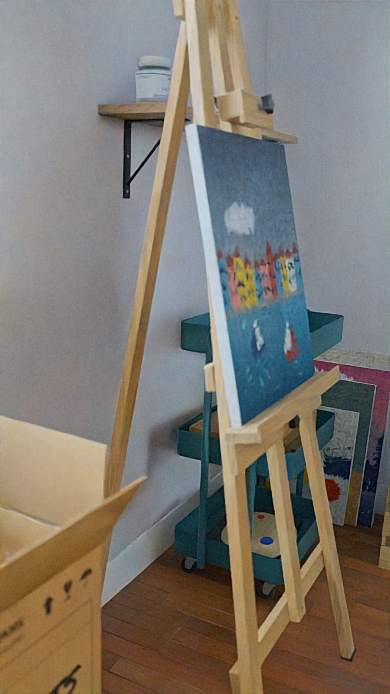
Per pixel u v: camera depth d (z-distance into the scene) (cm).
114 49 150.6
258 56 220.4
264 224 124.8
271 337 123.6
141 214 170.5
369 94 212.7
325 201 226.1
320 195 226.5
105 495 150.1
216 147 109.1
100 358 163.1
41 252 138.5
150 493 195.8
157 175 128.3
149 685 149.3
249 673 111.2
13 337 134.5
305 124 224.4
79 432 159.6
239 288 112.8
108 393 168.5
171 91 123.6
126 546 187.5
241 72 125.5
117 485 151.1
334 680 152.9
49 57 132.2
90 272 154.6
